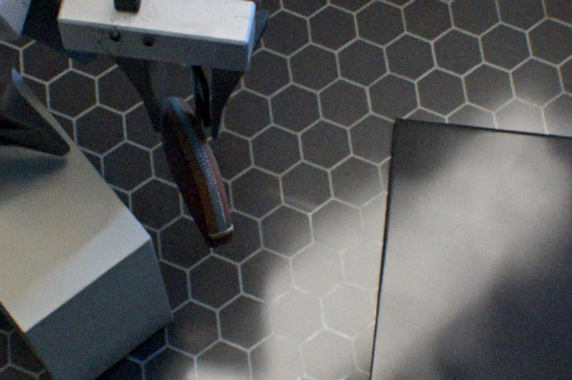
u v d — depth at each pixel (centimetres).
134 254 77.6
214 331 92.9
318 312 93.3
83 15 63.9
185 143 79.3
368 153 97.7
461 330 91.8
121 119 98.6
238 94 99.4
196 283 94.1
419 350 91.3
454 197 95.3
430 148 96.7
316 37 101.1
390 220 94.7
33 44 100.8
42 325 76.4
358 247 95.1
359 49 100.7
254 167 97.3
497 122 98.5
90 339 84.1
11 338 92.7
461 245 94.0
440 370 90.8
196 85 78.2
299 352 92.3
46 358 81.2
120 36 64.0
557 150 96.6
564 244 94.1
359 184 96.8
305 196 96.5
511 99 99.2
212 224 81.8
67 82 99.7
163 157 97.5
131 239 77.3
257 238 95.3
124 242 77.2
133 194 96.5
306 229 95.5
